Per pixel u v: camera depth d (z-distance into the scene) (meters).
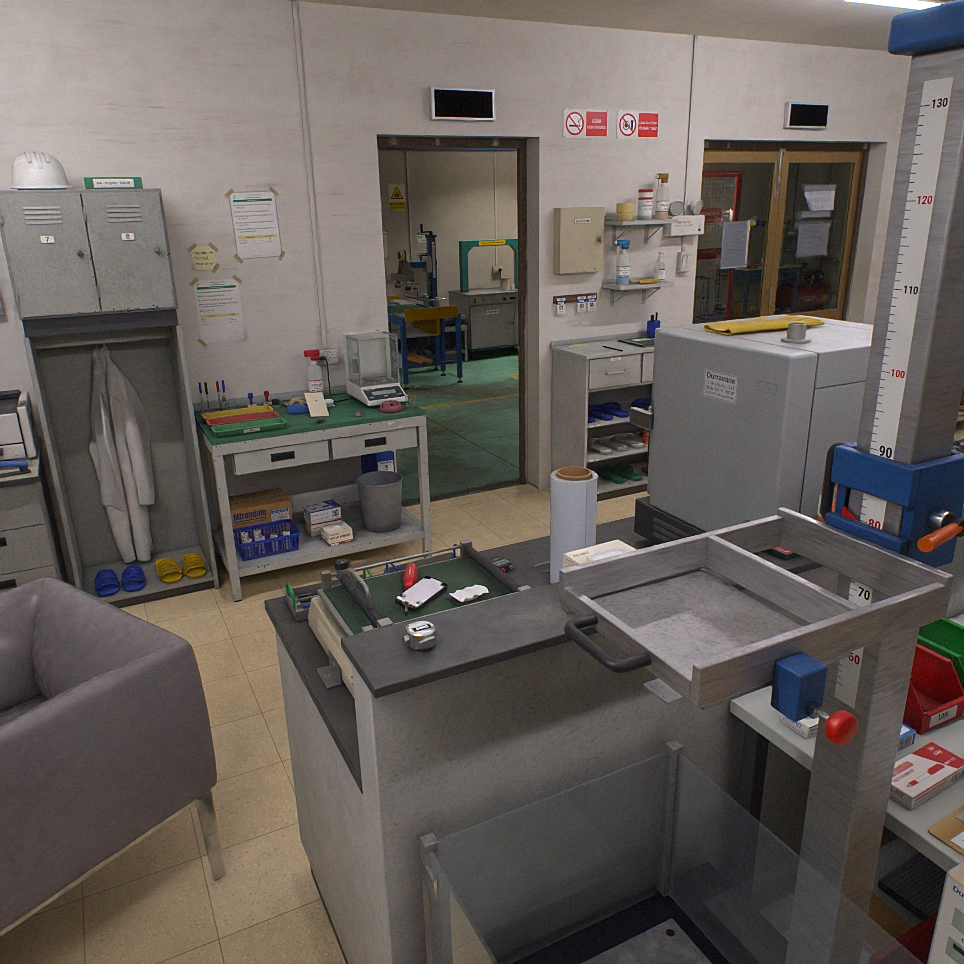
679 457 2.032
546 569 2.104
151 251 3.264
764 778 1.605
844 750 1.155
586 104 4.432
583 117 4.442
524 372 4.904
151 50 3.446
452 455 5.772
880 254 5.814
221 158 3.688
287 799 2.453
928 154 0.898
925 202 0.910
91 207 3.125
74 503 3.824
